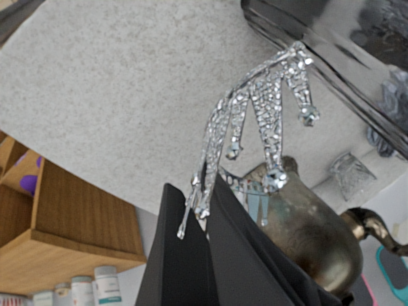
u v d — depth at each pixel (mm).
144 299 73
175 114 182
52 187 382
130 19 112
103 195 536
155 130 188
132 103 159
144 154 207
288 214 244
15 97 115
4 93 109
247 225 94
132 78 143
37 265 361
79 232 393
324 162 384
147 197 268
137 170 221
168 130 193
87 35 109
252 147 259
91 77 131
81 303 438
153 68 143
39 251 311
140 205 278
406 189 386
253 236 87
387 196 402
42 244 293
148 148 202
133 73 140
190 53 143
